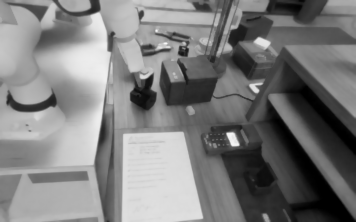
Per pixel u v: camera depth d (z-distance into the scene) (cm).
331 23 374.7
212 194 67.6
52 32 135.6
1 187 135.2
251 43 118.4
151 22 302.6
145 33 128.7
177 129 83.1
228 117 91.0
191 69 87.4
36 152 81.9
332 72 62.7
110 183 143.8
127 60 64.7
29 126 83.6
